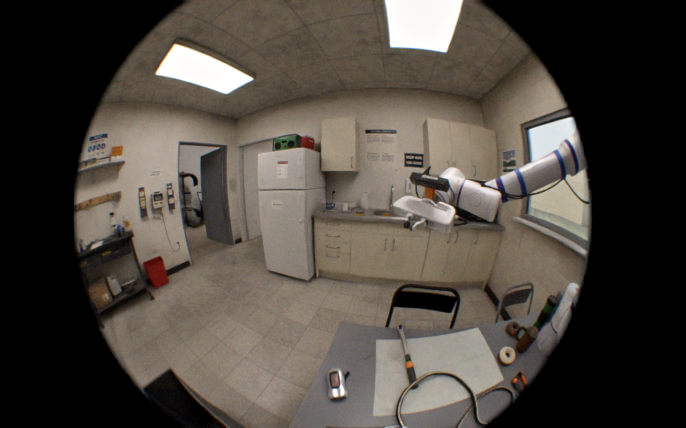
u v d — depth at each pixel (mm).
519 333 253
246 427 285
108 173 610
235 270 2229
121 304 619
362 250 1928
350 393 292
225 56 931
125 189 954
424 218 408
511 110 820
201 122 2048
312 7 547
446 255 1609
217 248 2952
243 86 1655
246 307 1497
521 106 625
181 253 1972
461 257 1546
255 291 1805
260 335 1158
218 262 2394
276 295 1780
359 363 405
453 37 544
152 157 1327
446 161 1633
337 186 2471
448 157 1613
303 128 2444
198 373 561
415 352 411
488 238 1385
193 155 4413
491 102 1157
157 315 896
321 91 2129
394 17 560
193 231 3919
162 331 749
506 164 1176
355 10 580
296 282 2085
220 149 2761
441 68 1123
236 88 1564
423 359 371
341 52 1191
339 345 490
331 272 2200
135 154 1021
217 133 2462
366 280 2061
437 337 451
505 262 1155
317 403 257
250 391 593
